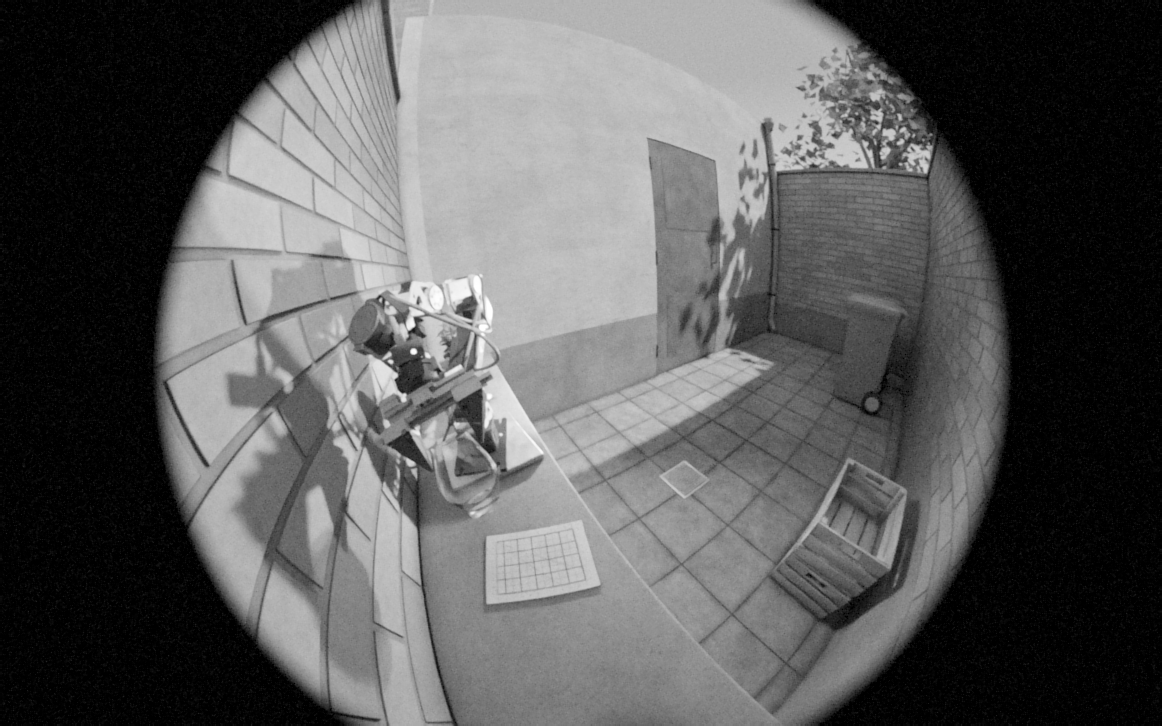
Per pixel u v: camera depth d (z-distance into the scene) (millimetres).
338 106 232
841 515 637
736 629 546
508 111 1102
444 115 954
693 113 1634
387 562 247
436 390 332
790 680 294
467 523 433
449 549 376
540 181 1369
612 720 131
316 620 81
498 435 649
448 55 765
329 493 195
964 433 253
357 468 283
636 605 282
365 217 505
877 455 1005
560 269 1633
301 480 158
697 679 164
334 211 313
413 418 321
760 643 465
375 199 598
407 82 750
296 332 204
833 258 2154
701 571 801
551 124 1246
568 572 341
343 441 269
